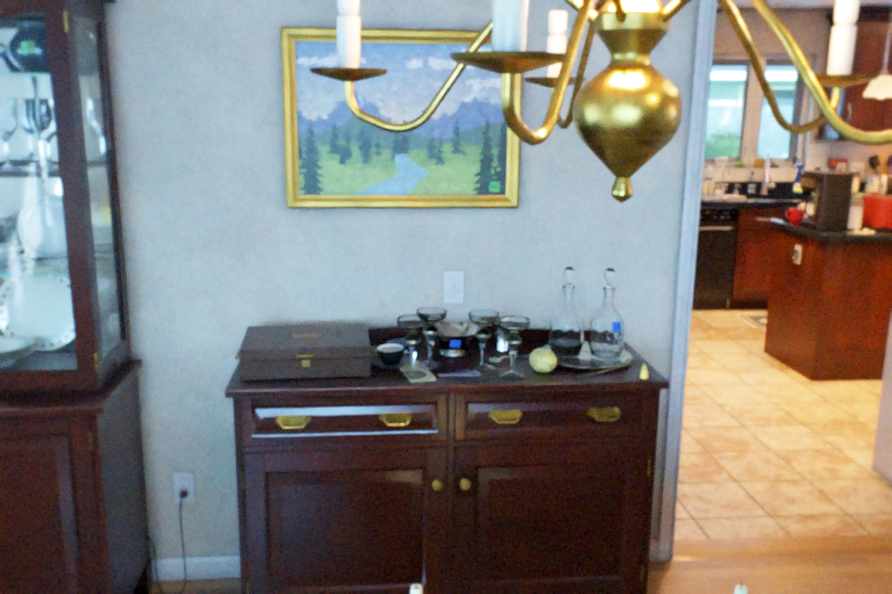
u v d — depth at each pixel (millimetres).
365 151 2739
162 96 2659
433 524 2581
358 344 2525
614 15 767
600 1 875
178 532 2990
